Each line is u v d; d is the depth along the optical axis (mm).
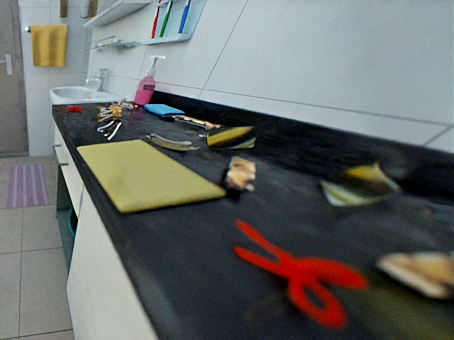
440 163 185
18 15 1061
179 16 496
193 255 135
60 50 1131
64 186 858
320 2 261
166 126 396
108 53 952
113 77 912
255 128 288
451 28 182
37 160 1626
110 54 930
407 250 134
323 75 262
